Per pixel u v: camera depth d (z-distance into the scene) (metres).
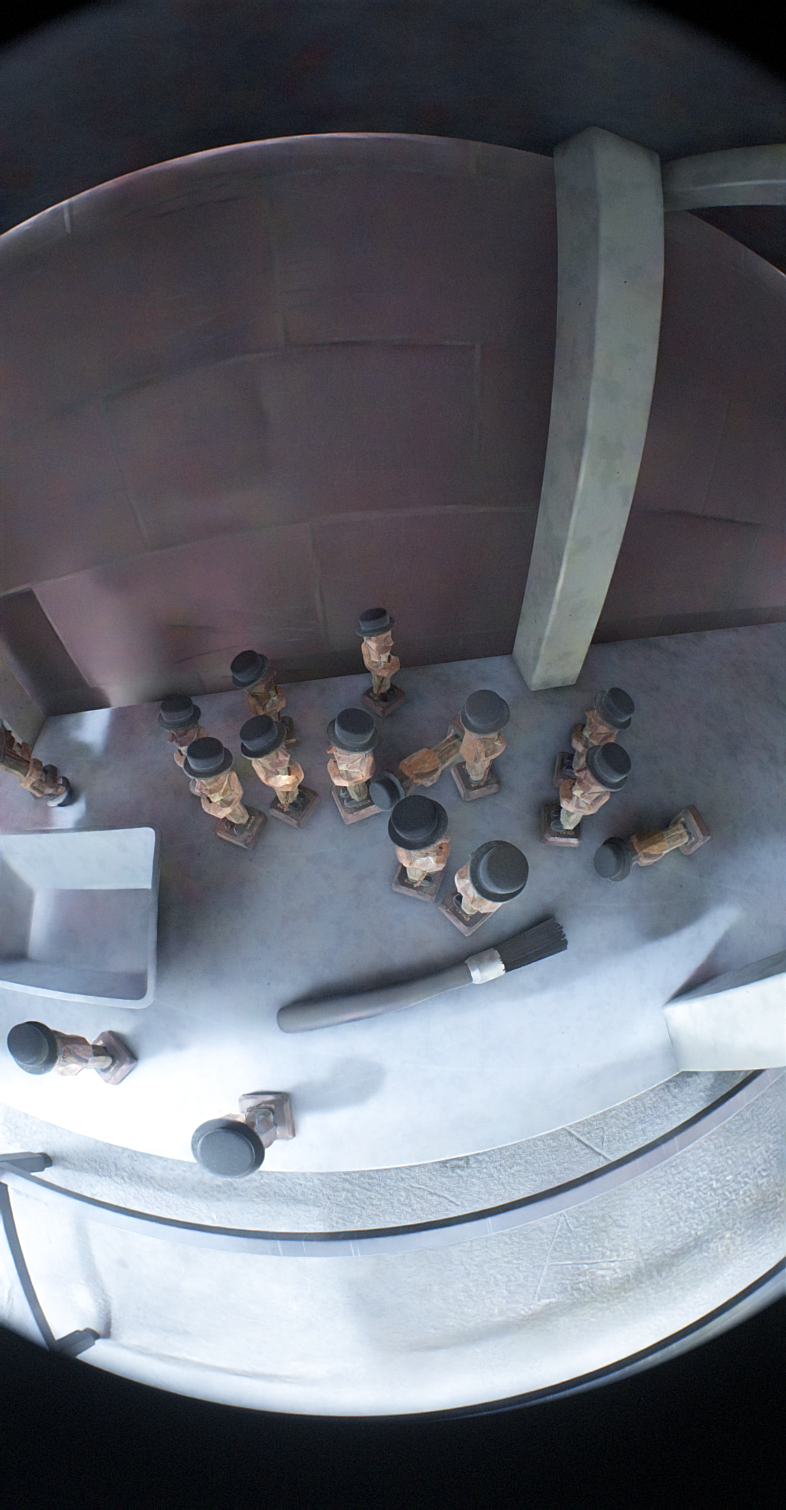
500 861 0.254
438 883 0.360
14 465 0.331
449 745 0.453
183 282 0.250
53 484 0.364
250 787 0.464
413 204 0.217
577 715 0.507
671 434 0.402
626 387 0.269
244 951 0.330
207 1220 0.194
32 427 0.309
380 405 0.377
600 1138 0.262
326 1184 0.260
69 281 0.209
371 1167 0.181
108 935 0.328
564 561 0.405
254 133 0.127
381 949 0.330
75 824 0.425
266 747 0.350
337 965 0.321
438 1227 0.158
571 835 0.378
